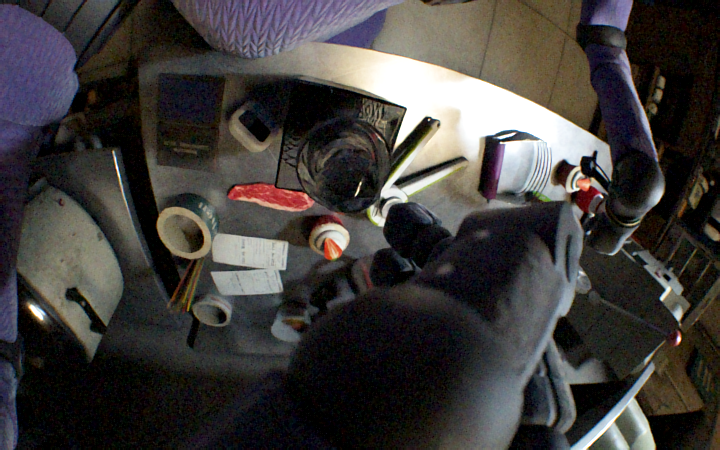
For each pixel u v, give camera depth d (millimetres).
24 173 61
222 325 521
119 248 354
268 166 368
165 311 469
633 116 183
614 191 209
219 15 73
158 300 447
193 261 411
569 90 1224
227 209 392
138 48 684
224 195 377
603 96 231
